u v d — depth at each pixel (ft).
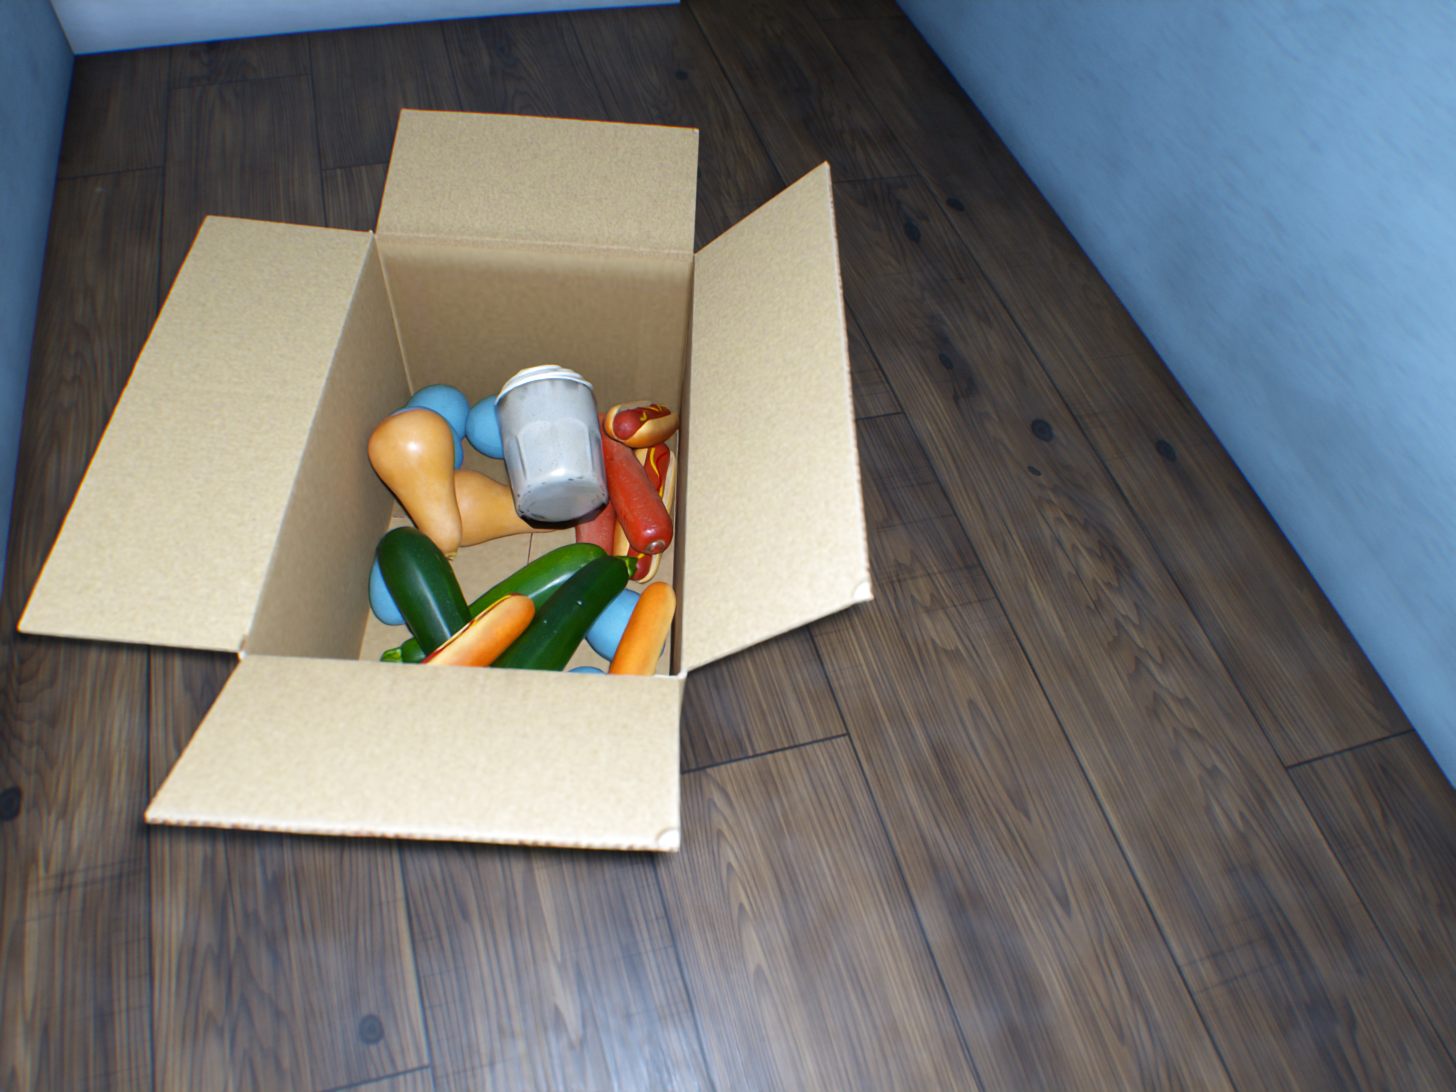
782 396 2.013
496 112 3.980
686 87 4.187
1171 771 2.627
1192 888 2.454
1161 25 3.152
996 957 2.326
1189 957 2.359
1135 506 3.118
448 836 1.493
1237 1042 2.258
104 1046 2.058
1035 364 3.429
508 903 2.304
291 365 2.199
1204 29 2.983
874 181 3.927
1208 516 3.124
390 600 2.540
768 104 4.167
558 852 2.379
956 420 3.250
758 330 2.175
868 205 3.837
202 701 2.506
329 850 2.332
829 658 2.728
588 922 2.296
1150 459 3.235
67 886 2.229
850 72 4.367
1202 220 3.176
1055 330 3.536
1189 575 2.989
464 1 4.307
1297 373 2.934
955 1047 2.210
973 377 3.366
